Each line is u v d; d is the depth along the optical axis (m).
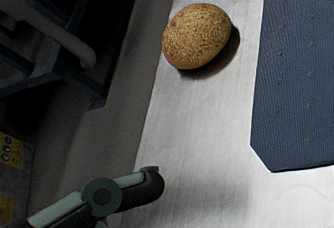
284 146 0.395
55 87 2.418
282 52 0.448
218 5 0.540
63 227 0.176
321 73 0.413
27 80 2.025
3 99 2.614
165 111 0.497
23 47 2.182
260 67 0.453
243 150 0.421
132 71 2.166
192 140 0.457
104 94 2.158
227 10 0.528
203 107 0.472
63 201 0.182
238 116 0.443
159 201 0.440
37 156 2.201
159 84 0.523
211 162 0.432
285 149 0.393
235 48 0.491
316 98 0.403
